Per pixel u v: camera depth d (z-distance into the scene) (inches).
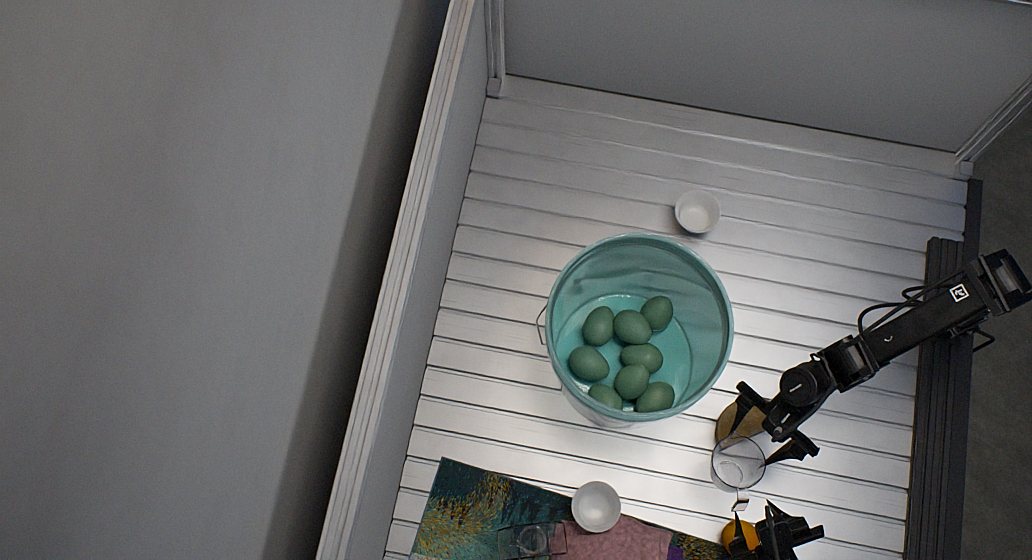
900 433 74.21
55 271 26.58
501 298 77.13
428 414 74.54
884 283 77.54
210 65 34.39
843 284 77.51
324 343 57.90
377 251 68.37
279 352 49.01
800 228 78.83
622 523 70.84
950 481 73.33
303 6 43.25
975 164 111.59
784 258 78.61
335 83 50.46
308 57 45.25
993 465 102.05
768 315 76.78
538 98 82.04
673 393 72.95
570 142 80.91
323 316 56.53
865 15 66.07
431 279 70.46
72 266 27.43
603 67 78.89
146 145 30.61
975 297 58.98
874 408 74.74
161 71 30.73
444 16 78.09
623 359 74.04
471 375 75.87
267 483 51.05
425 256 65.84
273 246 45.05
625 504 72.68
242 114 38.26
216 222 37.56
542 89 82.27
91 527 31.52
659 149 80.75
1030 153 111.99
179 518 39.23
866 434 74.18
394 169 69.20
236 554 47.81
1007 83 70.30
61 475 28.94
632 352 73.48
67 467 29.22
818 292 77.81
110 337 30.49
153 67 30.15
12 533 26.78
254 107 39.44
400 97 66.93
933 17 64.88
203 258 36.91
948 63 69.39
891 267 77.92
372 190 63.42
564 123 81.39
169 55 31.09
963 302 59.39
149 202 31.53
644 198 79.53
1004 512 100.70
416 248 54.61
